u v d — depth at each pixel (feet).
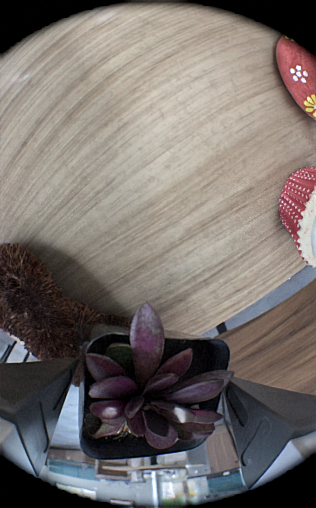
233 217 0.479
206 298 0.595
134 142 0.387
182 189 0.441
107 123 0.363
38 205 0.433
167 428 0.225
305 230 0.358
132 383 0.227
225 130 0.381
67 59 0.279
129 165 0.410
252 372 1.019
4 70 0.258
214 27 0.253
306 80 0.247
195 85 0.331
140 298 0.579
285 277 0.583
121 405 0.224
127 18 0.238
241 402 0.223
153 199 0.449
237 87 0.331
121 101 0.343
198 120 0.370
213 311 0.624
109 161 0.402
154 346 0.233
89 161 0.399
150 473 4.049
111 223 0.469
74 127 0.360
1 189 0.402
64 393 0.228
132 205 0.452
